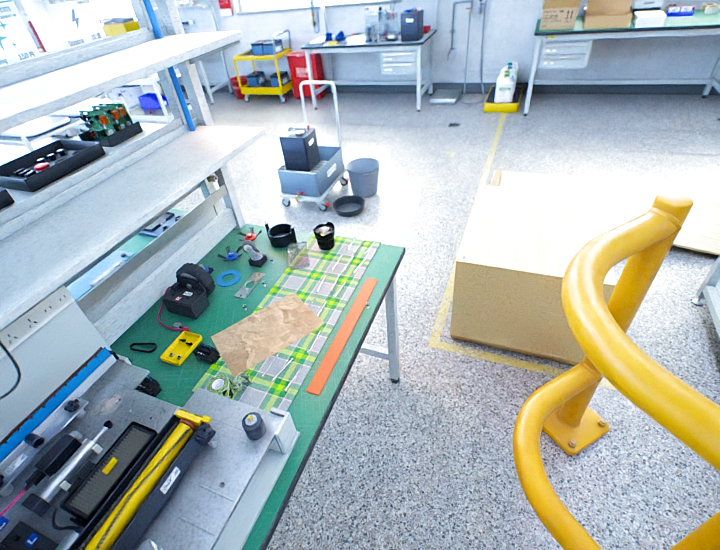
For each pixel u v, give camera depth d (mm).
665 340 1946
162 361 1164
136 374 1014
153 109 4242
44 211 993
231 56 6075
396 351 1769
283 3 5407
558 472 1540
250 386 1058
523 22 4453
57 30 1169
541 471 1176
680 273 2280
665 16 3419
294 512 1533
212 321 1270
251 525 792
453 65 4990
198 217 1450
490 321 1870
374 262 1411
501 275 1684
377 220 3054
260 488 845
